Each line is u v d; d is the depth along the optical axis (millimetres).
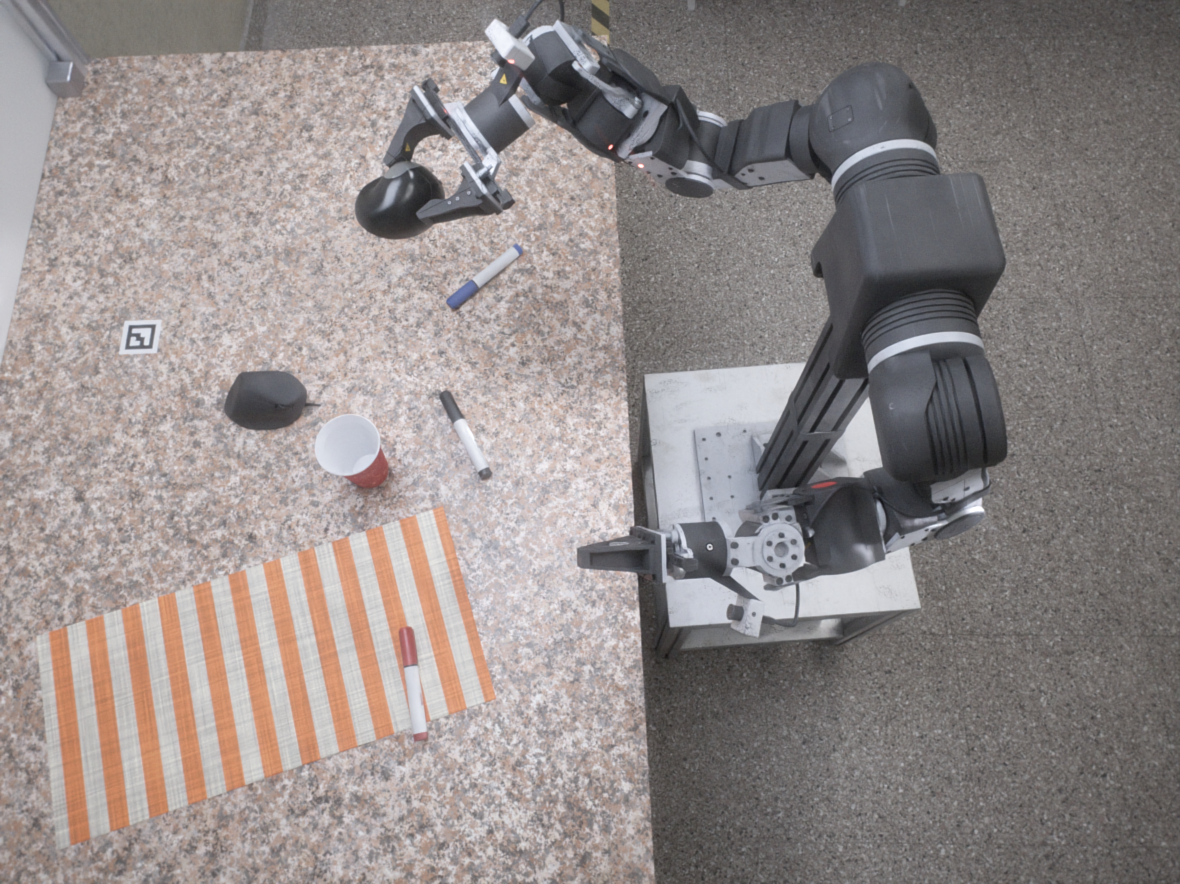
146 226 1312
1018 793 1732
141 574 1128
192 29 2061
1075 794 1729
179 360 1233
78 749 1054
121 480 1173
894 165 796
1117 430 1988
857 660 1826
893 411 726
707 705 1801
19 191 1294
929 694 1799
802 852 1703
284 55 1419
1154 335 2068
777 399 1524
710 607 1401
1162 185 2210
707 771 1757
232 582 1120
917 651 1829
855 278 770
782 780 1749
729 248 2176
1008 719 1779
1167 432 1984
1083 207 2194
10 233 1270
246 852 1012
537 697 1064
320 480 1167
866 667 1820
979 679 1807
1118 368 2041
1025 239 2166
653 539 822
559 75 855
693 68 2373
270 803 1030
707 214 2212
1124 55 2354
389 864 1005
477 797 1027
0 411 1212
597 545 852
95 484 1172
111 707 1070
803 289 2131
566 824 1015
